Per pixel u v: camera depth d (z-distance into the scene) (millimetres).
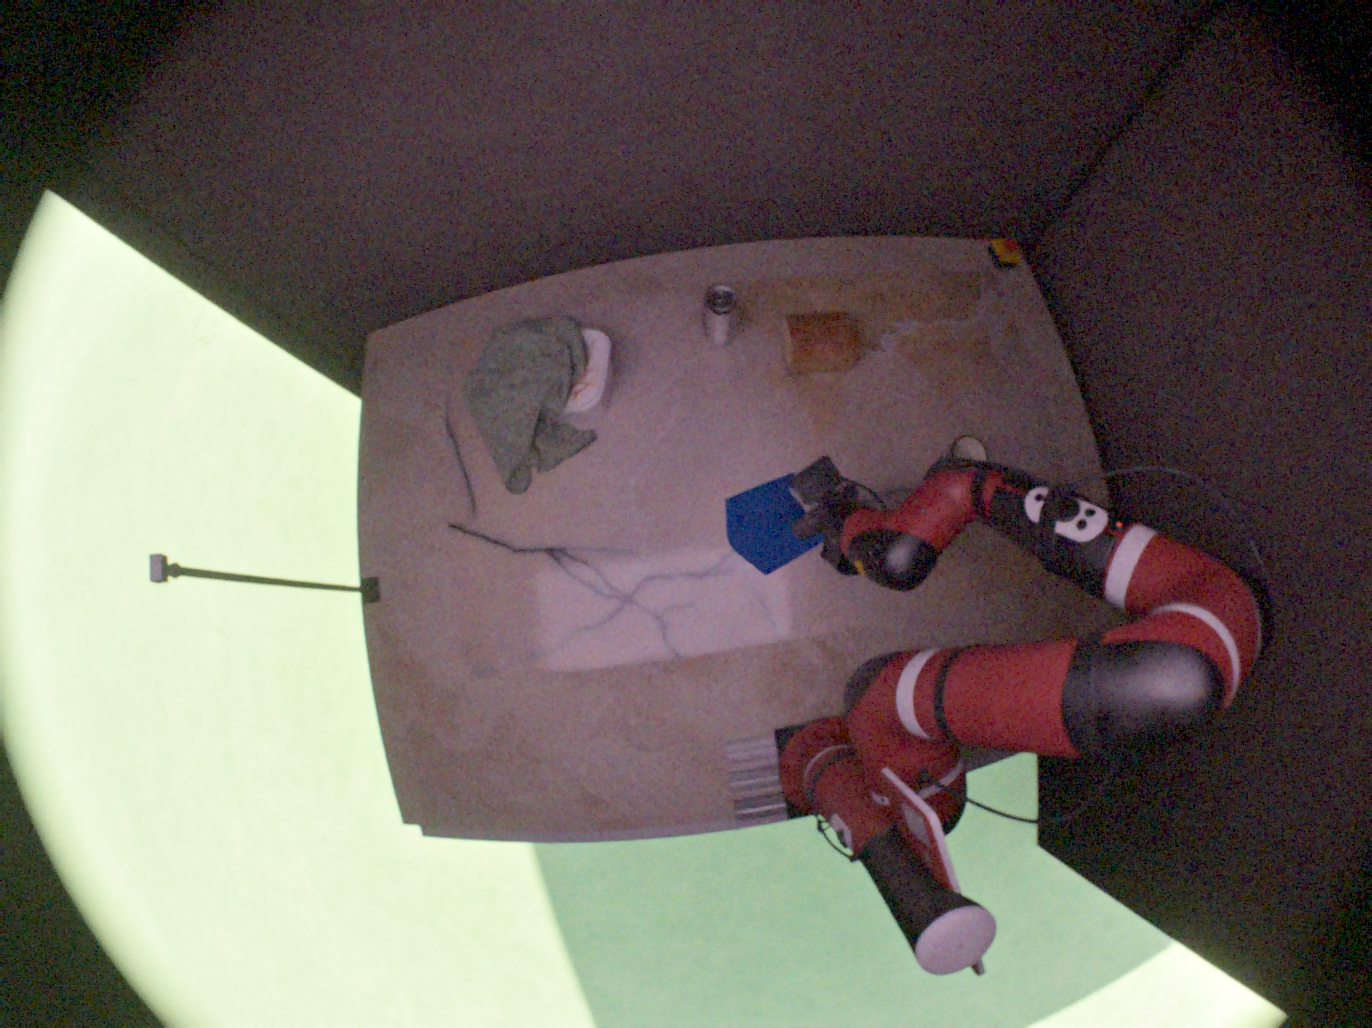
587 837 924
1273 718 641
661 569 1015
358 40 441
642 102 788
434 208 925
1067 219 1145
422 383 1088
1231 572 278
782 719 968
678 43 653
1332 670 492
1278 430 625
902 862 439
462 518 1031
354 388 1576
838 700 974
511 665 980
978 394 1080
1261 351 627
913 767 549
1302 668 575
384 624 992
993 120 849
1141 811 1082
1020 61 657
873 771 582
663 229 1227
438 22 476
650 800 939
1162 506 1051
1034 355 1105
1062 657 319
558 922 1652
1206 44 414
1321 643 529
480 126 741
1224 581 271
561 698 973
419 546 1023
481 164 845
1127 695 252
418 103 628
